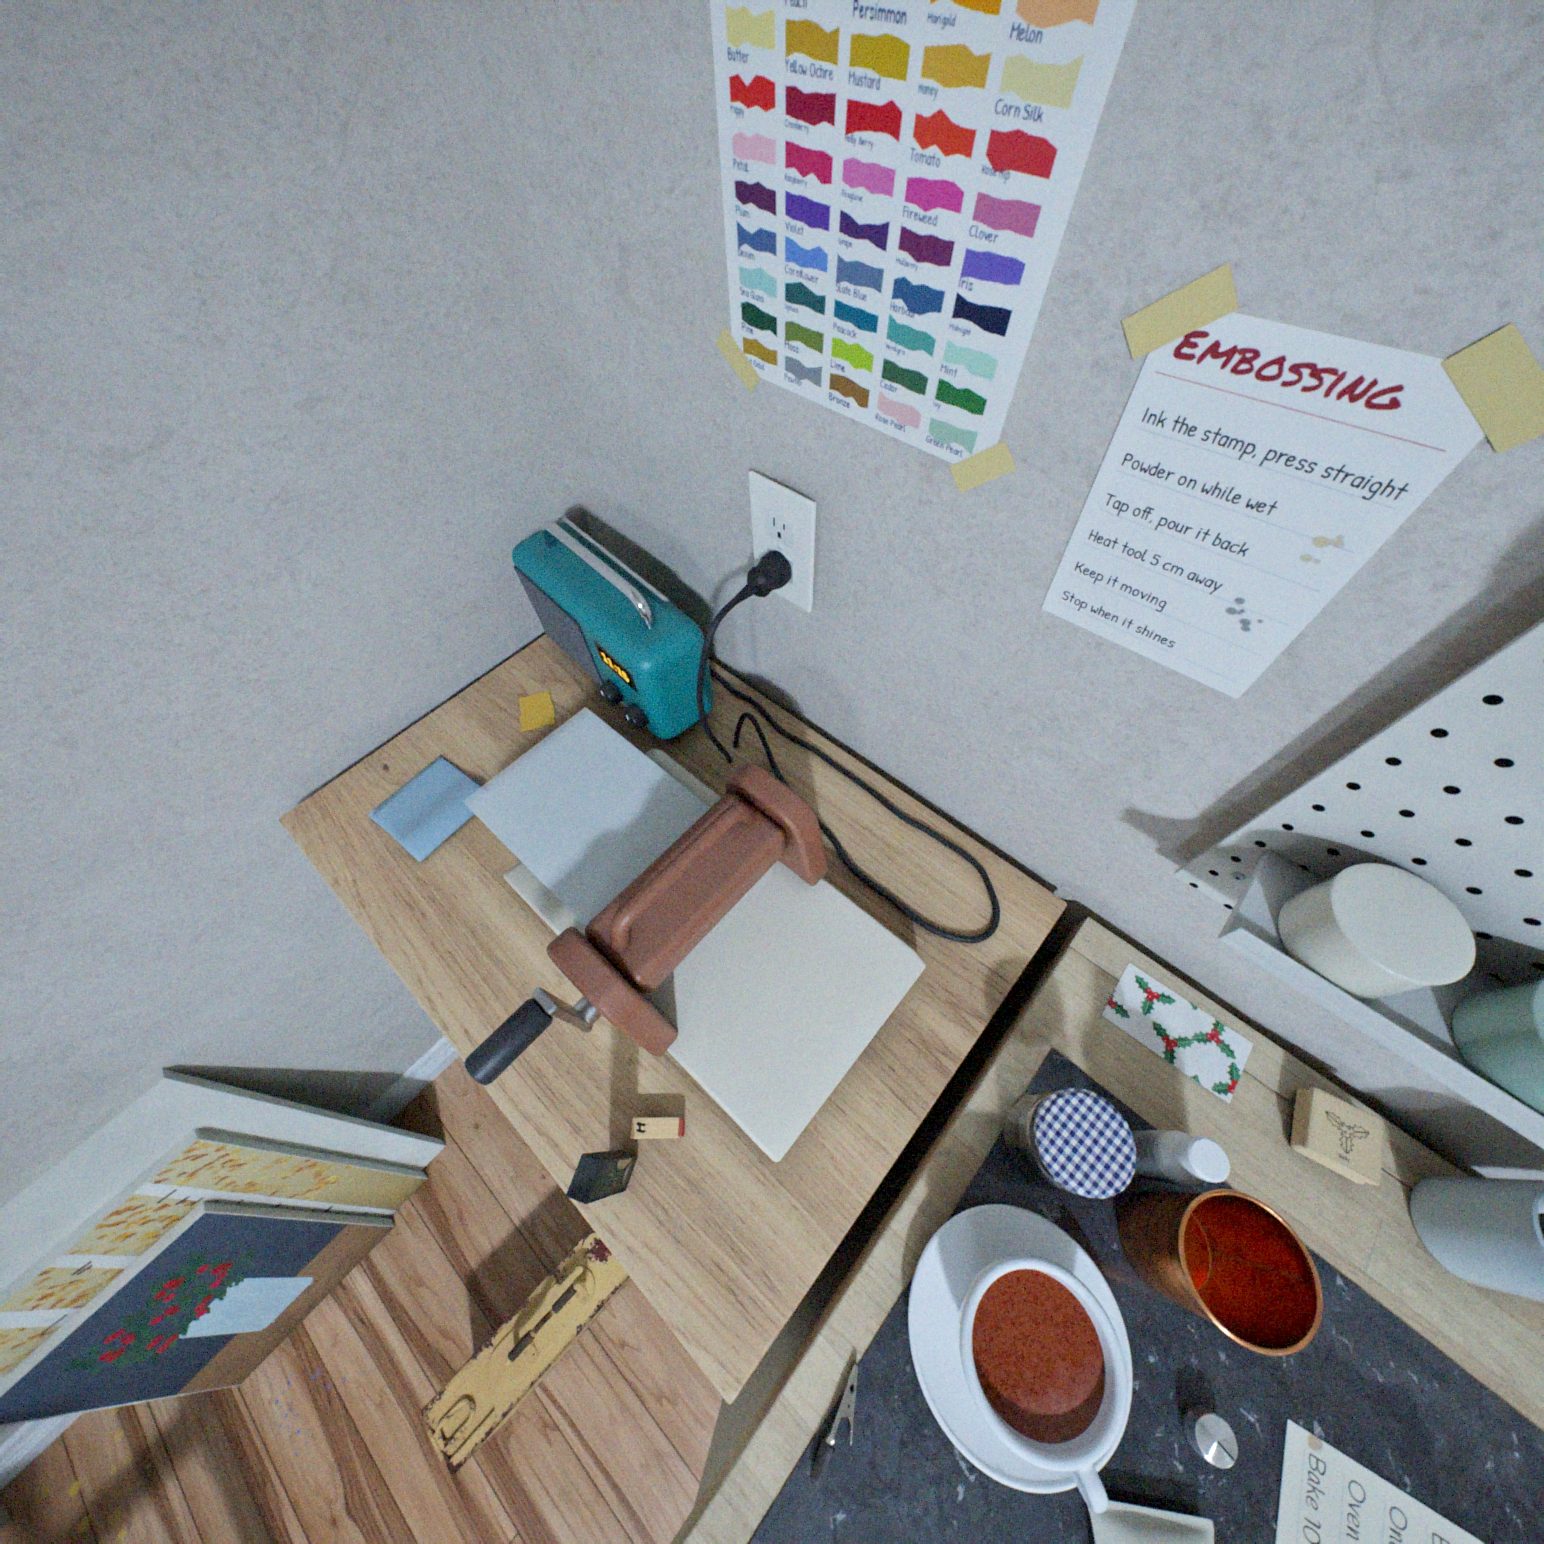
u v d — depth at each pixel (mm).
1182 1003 545
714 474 554
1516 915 314
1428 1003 338
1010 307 306
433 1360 1073
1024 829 595
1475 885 318
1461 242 204
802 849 514
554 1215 1177
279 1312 1053
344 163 451
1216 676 361
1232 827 427
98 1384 862
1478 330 214
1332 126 206
